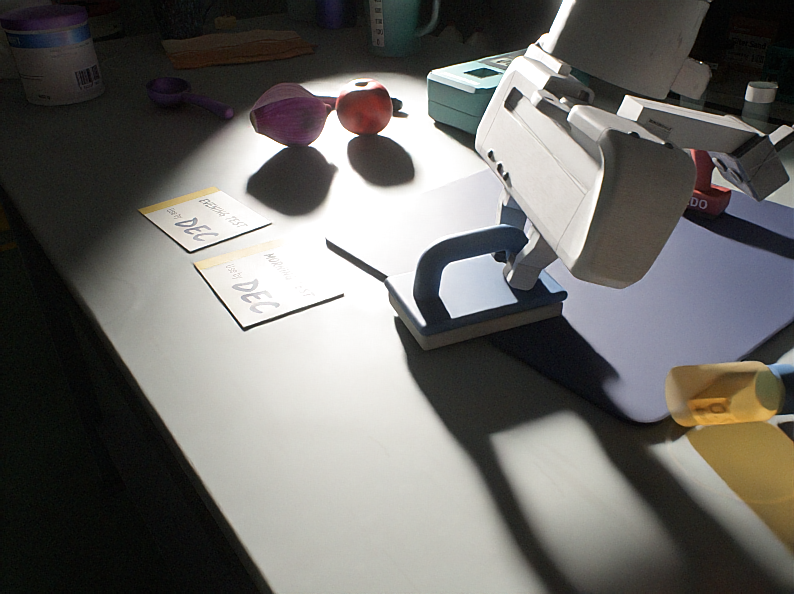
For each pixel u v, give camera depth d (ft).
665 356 1.405
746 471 1.163
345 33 3.994
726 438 1.227
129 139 2.621
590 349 1.433
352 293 1.666
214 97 3.036
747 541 1.049
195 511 1.243
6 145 2.604
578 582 1.000
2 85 3.290
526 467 1.185
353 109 2.427
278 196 2.148
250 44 3.737
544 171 1.369
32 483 5.127
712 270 1.675
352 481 1.171
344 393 1.361
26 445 5.460
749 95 2.256
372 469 1.192
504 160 1.538
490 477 1.168
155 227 1.996
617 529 1.073
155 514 4.084
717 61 7.228
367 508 1.123
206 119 2.790
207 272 1.764
